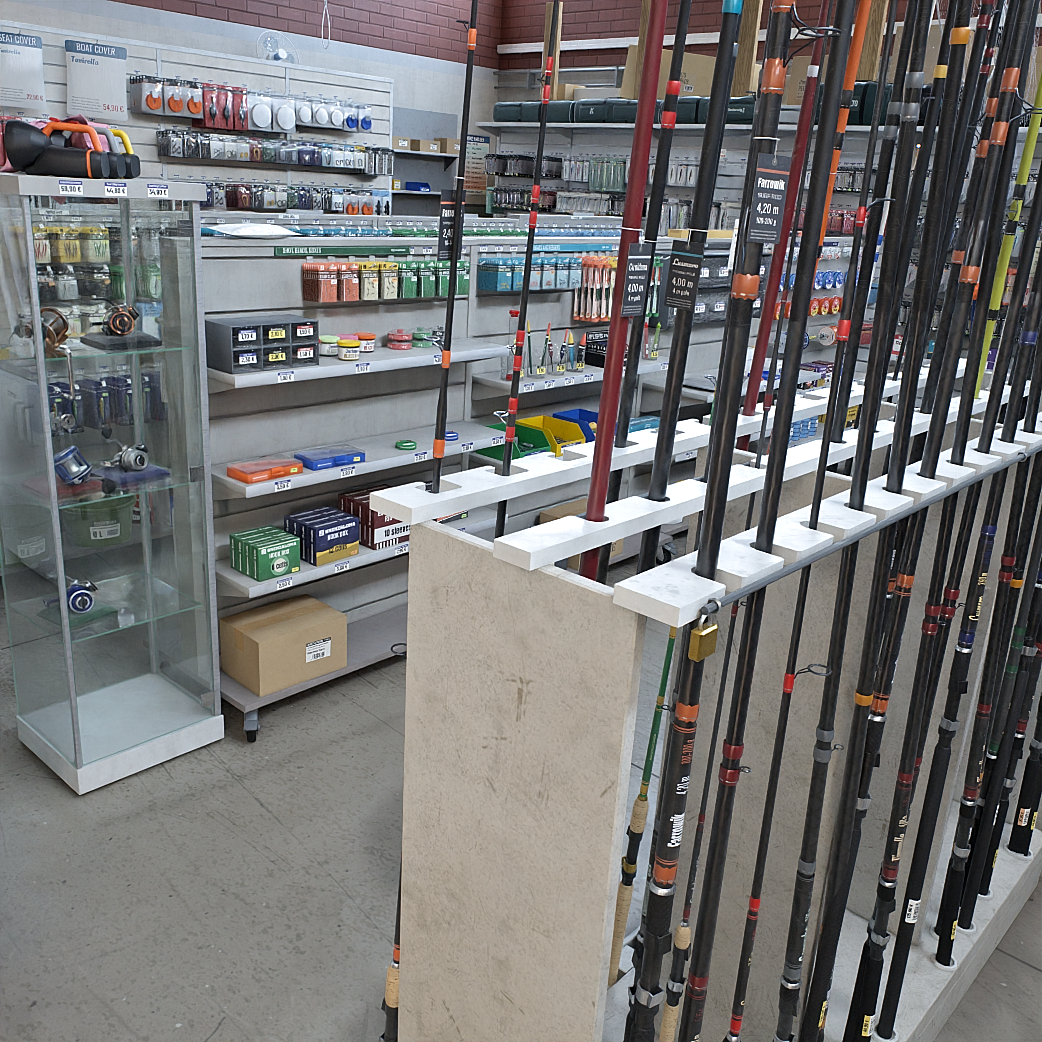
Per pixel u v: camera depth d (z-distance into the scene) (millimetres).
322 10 9039
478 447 3240
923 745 1562
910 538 1301
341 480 3160
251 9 8541
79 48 5751
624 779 935
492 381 3466
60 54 5832
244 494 2628
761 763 1496
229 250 2669
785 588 1410
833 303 5561
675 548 4619
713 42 8997
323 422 3049
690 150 7415
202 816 2517
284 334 2659
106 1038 1866
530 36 10404
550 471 1200
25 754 2731
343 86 7305
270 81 6856
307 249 2844
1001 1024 2023
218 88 6449
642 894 2334
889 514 1132
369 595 3379
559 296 3787
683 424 1486
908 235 1410
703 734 1559
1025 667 1925
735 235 1388
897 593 1321
